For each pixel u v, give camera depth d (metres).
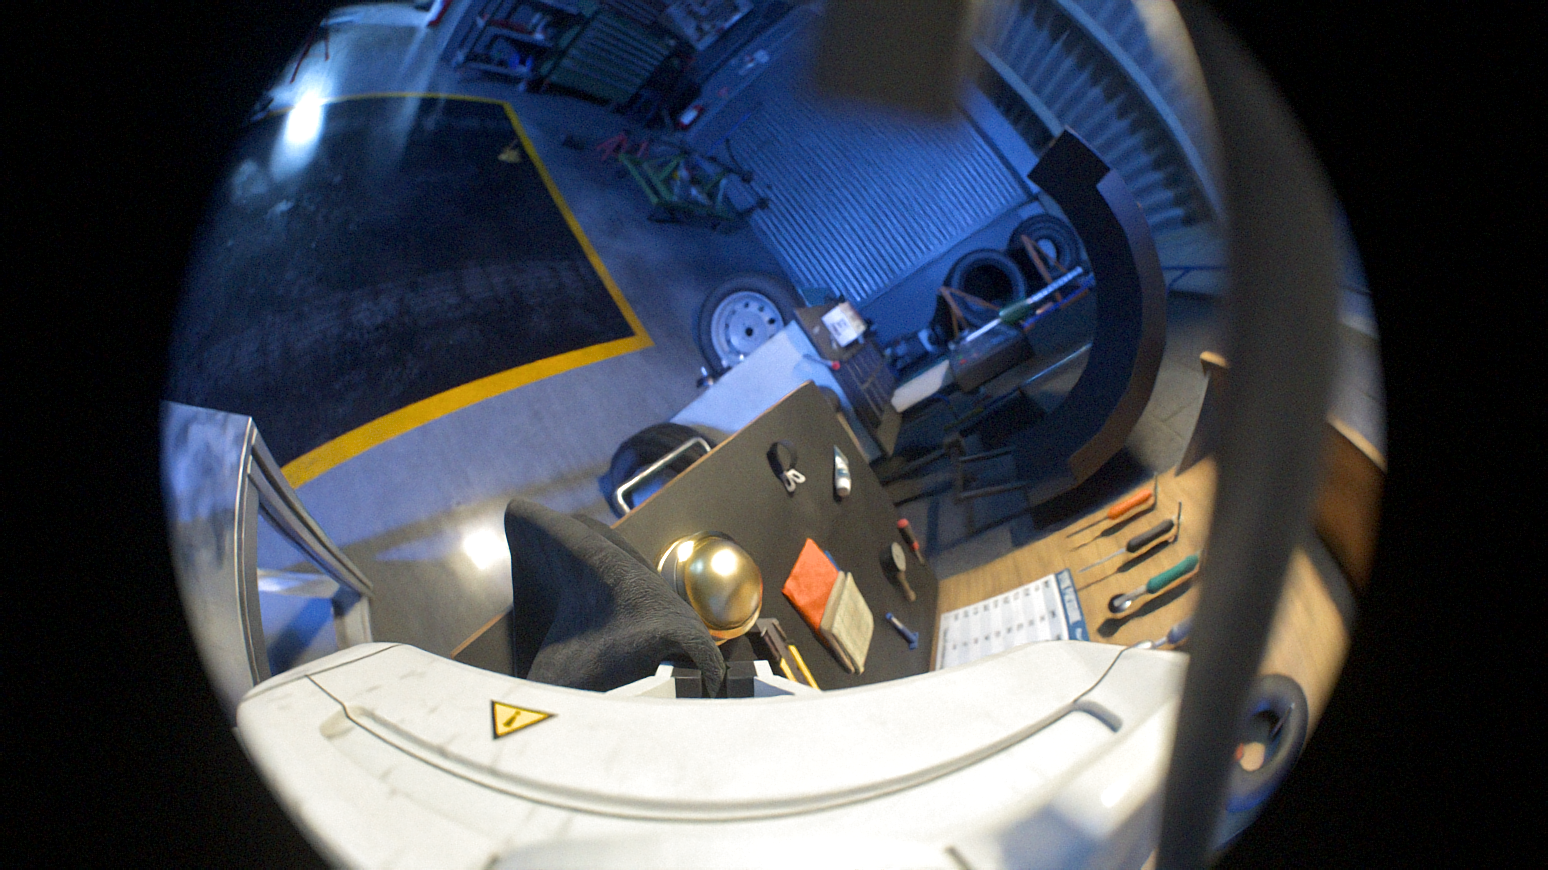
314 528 0.206
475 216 1.188
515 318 1.223
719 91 3.428
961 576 0.719
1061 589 0.487
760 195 3.774
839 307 1.220
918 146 2.934
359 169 0.640
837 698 0.070
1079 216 0.610
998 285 2.752
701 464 0.389
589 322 1.531
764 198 3.773
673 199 2.326
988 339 1.100
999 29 1.403
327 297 0.559
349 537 0.509
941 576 0.796
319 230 0.500
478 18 0.889
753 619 0.294
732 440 0.446
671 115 3.723
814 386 0.705
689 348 2.018
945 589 0.718
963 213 3.044
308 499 0.425
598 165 2.154
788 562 0.419
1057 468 0.683
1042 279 2.046
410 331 0.840
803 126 3.273
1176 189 1.095
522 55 1.559
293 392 0.430
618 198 2.159
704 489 0.375
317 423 0.498
